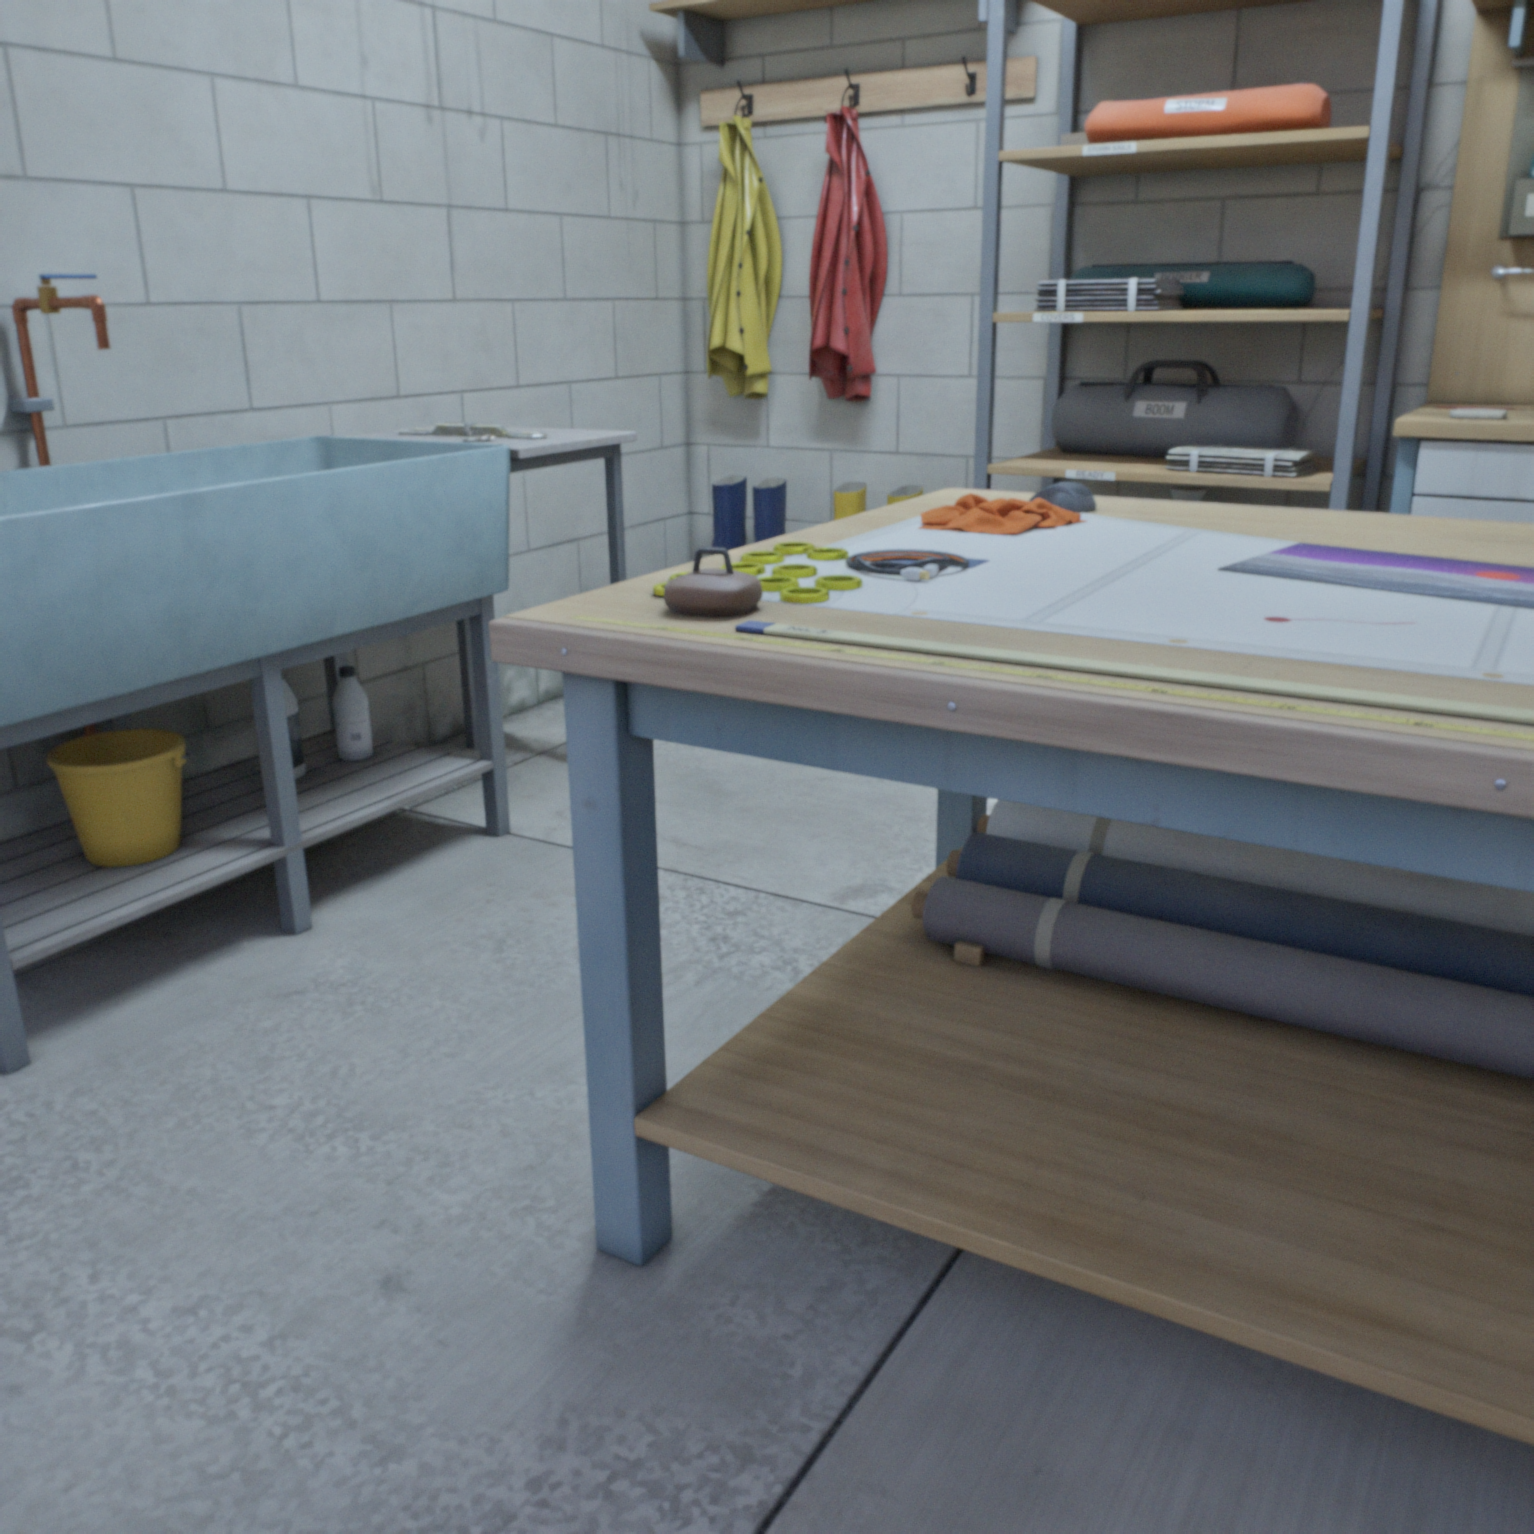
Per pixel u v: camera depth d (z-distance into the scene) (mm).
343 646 2581
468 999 2335
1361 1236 1379
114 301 2728
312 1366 1525
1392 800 1095
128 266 2742
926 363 4020
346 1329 1581
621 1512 1335
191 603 2241
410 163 3327
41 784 2750
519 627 1415
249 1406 1470
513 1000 2330
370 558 2557
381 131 3236
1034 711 1147
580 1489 1362
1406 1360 1216
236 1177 1862
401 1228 1754
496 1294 1634
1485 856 1070
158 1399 1481
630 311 4149
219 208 2898
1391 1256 1349
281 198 3027
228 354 2972
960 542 1853
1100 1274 1333
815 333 3970
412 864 2906
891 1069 1695
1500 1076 1658
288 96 3002
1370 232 2867
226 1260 1698
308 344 3150
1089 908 1907
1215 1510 1326
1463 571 1601
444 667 3692
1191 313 3090
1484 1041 1632
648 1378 1503
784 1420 1443
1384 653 1249
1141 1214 1419
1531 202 3065
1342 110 3304
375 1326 1585
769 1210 1780
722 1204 1793
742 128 3993
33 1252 1716
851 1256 1692
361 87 3167
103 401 2741
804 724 1362
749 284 4089
